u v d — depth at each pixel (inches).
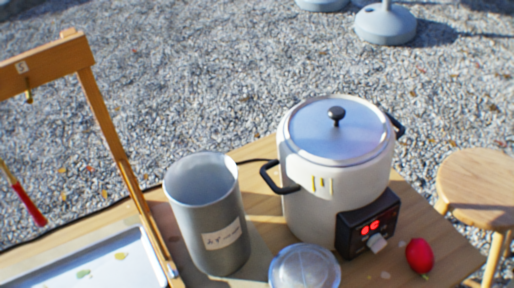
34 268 30.49
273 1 119.32
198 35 110.23
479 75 85.78
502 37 95.41
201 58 101.88
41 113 93.83
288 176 26.63
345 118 26.58
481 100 81.01
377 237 27.11
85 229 33.58
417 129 76.41
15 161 83.66
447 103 80.77
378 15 97.52
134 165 78.42
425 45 95.96
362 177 24.32
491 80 84.33
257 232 31.70
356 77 89.64
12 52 117.91
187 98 90.83
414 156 72.03
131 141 82.69
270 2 118.95
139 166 77.69
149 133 84.52
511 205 41.63
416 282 27.13
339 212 26.21
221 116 85.27
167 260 29.76
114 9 128.72
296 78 91.47
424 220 30.57
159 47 107.67
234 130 81.90
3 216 73.10
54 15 132.10
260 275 29.08
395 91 84.98
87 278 30.18
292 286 28.19
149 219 29.45
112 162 79.52
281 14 113.39
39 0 140.91
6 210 73.56
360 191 25.14
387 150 24.76
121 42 113.65
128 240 32.35
